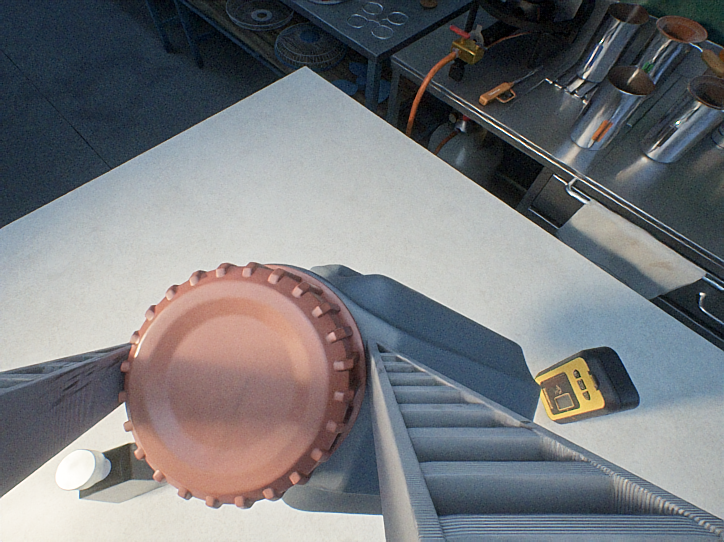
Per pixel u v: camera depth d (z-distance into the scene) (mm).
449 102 1105
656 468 615
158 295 713
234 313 100
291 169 884
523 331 717
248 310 100
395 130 967
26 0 2638
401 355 101
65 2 2656
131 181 841
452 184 888
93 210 798
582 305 751
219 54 2478
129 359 102
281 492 96
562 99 1090
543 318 733
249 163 886
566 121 1044
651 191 933
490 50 1190
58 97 2197
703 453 630
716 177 968
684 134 906
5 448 70
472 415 63
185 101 2242
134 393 98
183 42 2517
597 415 532
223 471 93
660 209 906
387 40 1274
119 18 2604
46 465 572
